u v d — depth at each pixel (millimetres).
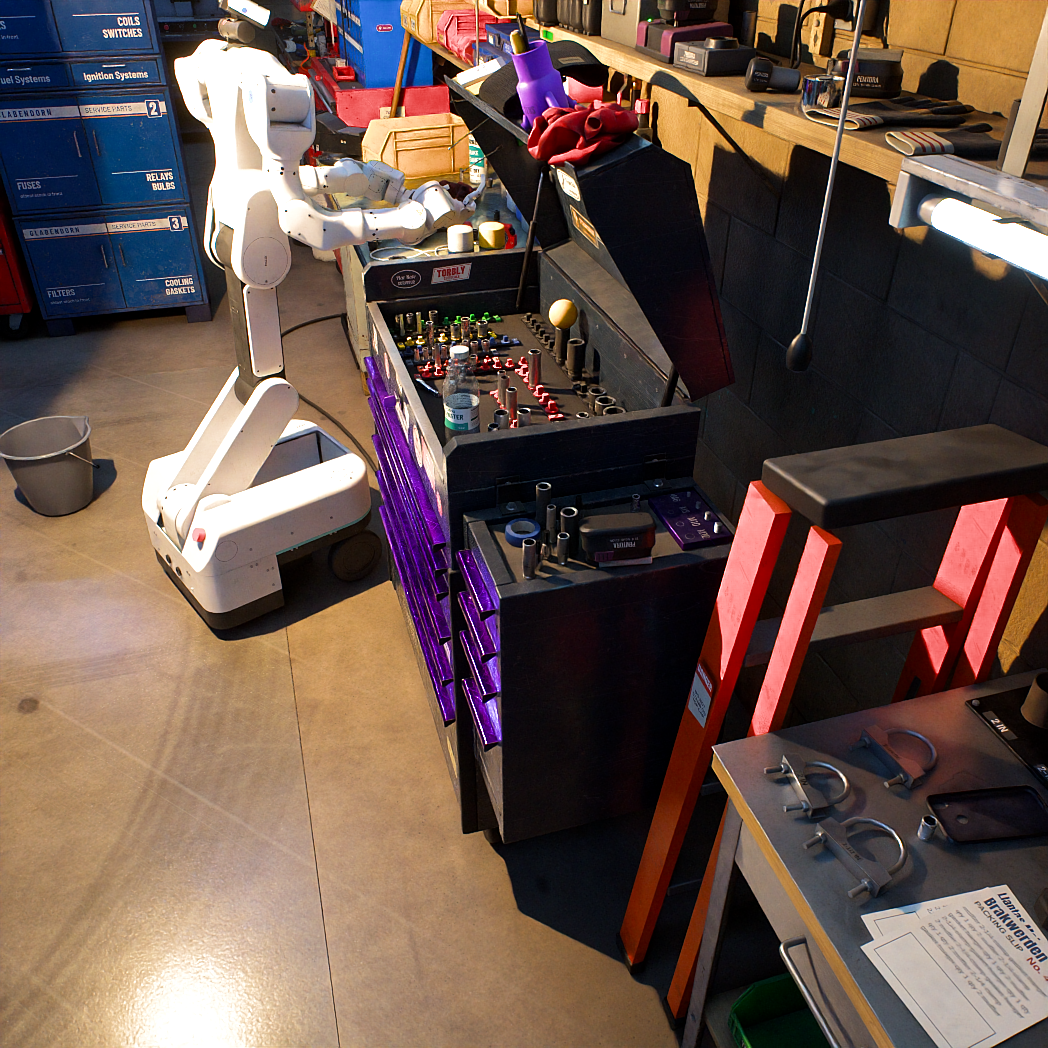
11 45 3940
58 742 2418
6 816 2224
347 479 2784
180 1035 1797
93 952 1938
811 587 1158
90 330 4708
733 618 1298
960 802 1200
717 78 1630
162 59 4166
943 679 1527
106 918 2003
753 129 2020
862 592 1899
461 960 1924
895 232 1629
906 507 1110
